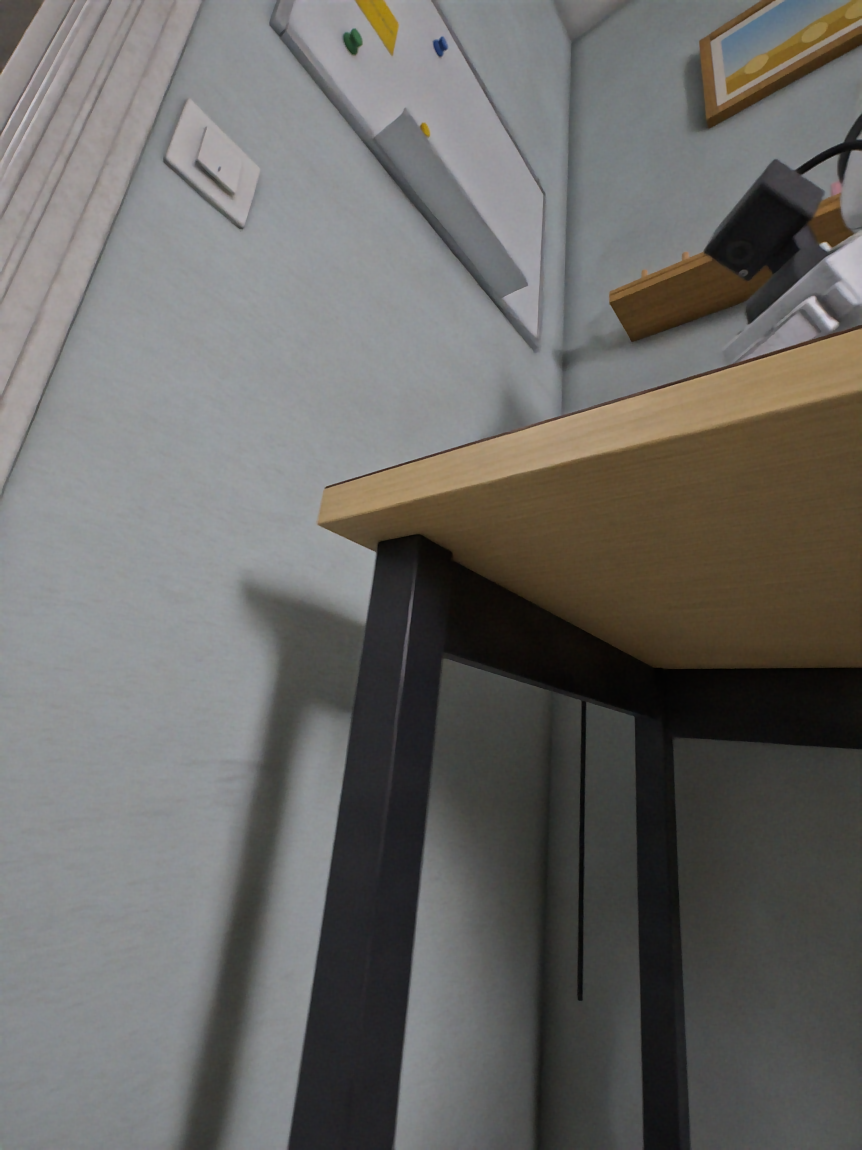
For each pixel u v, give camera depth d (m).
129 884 0.391
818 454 0.237
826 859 0.657
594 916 0.787
